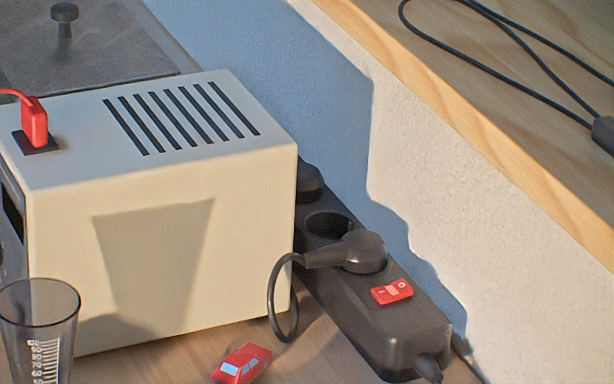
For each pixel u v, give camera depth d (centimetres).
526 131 66.6
